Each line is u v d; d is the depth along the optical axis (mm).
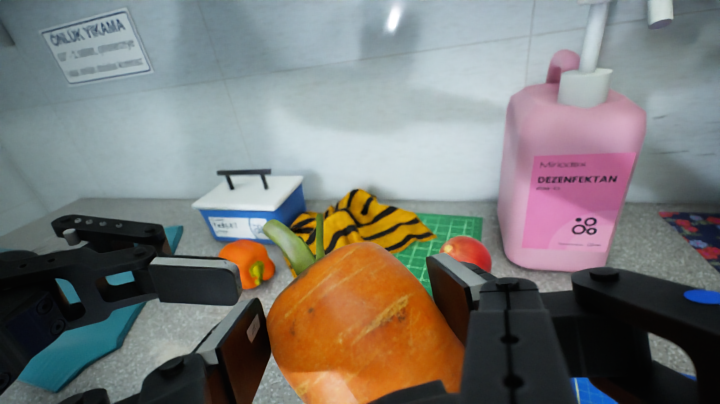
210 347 79
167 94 747
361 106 628
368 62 583
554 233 418
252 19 602
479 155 612
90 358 433
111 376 412
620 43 468
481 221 585
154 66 718
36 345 120
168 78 723
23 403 396
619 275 66
